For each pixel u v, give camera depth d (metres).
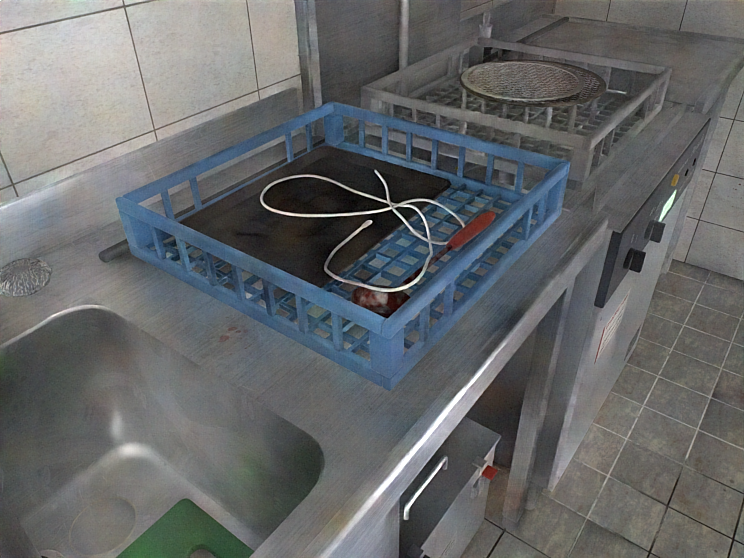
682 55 1.745
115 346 0.870
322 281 0.820
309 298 0.701
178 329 0.793
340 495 0.586
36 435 0.855
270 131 1.081
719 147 2.141
